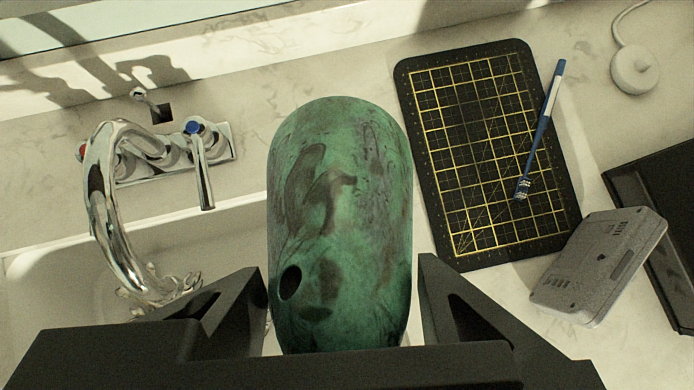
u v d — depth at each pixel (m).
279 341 0.113
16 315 0.493
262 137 0.495
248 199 0.526
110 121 0.344
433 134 0.501
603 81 0.524
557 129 0.511
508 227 0.486
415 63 0.514
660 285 0.470
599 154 0.508
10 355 0.468
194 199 0.480
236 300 0.102
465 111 0.507
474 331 0.108
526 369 0.090
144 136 0.397
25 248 0.470
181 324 0.078
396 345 0.110
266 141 0.494
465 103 0.509
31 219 0.469
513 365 0.066
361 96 0.508
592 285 0.381
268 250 0.140
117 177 0.452
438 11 0.484
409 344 0.473
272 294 0.120
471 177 0.494
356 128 0.171
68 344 0.077
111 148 0.322
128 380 0.070
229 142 0.480
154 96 0.497
